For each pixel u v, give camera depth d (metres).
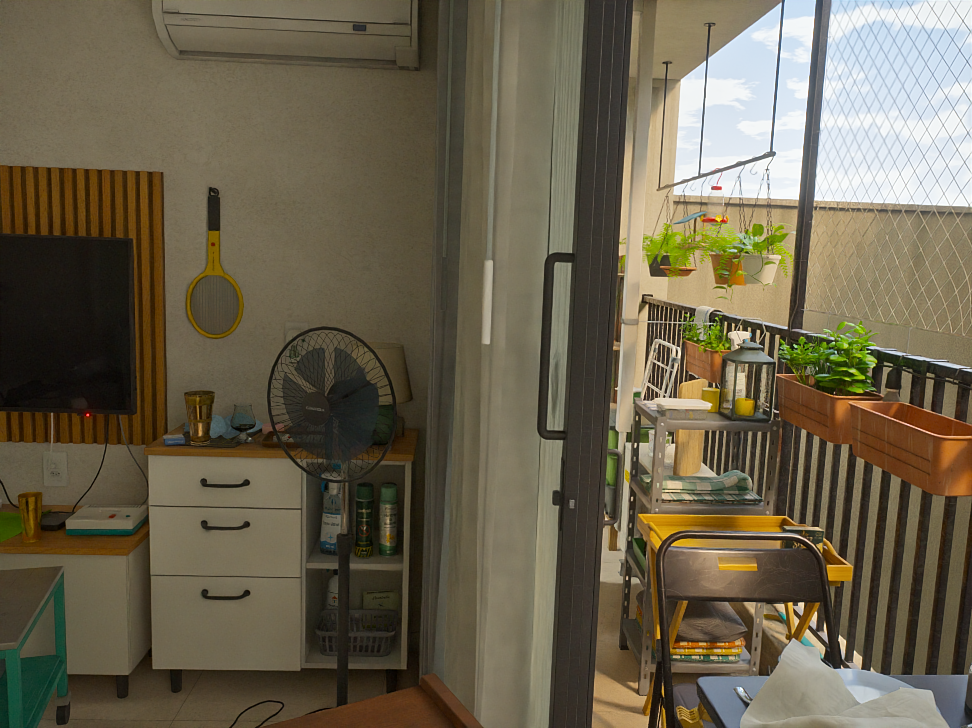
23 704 2.038
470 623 1.548
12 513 2.587
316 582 2.642
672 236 4.290
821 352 2.226
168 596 2.400
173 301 2.628
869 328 6.327
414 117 2.582
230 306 2.615
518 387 1.439
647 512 3.195
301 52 2.447
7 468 2.679
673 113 4.866
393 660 2.501
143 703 2.436
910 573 6.619
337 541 2.162
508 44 1.338
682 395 2.964
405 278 2.650
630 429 3.599
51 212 2.563
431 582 2.266
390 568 2.451
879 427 1.931
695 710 1.657
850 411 2.172
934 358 6.382
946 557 1.931
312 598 2.572
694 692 1.796
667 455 3.398
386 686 2.537
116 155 2.559
